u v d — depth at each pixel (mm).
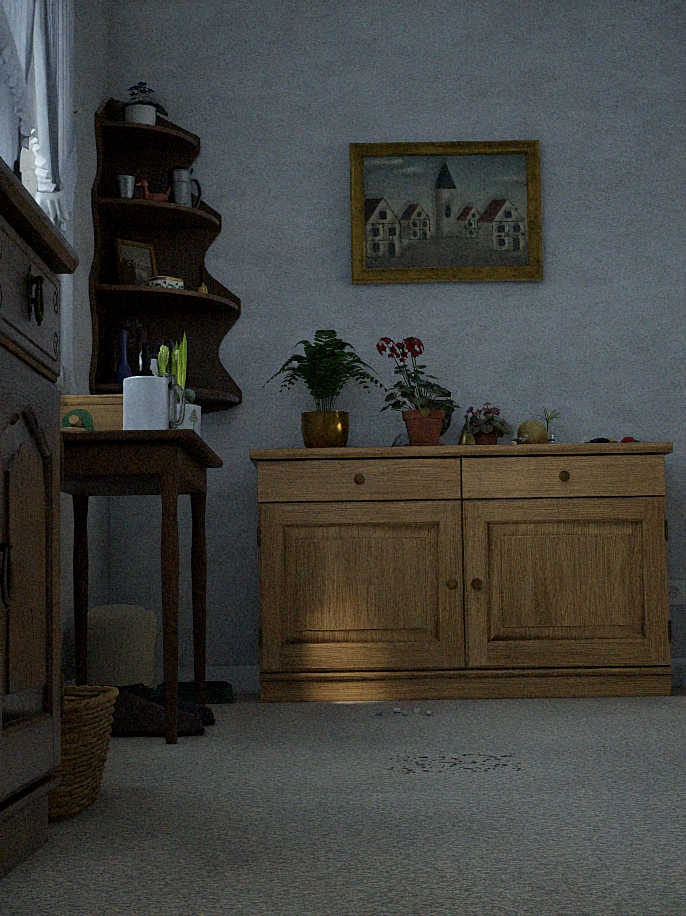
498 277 5323
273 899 1657
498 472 4840
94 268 4983
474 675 4795
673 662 5247
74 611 4167
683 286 5366
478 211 5358
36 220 1887
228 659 5267
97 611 4385
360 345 5353
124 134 5219
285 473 4842
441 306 5363
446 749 3245
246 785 2675
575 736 3492
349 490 4837
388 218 5357
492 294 5366
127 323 5122
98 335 5003
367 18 5448
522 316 5359
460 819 2227
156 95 5428
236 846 2017
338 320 5360
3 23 3354
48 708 2023
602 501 4832
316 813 2313
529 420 5087
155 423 3519
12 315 1820
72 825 2231
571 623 4803
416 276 5327
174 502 3507
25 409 1905
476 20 5446
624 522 4836
